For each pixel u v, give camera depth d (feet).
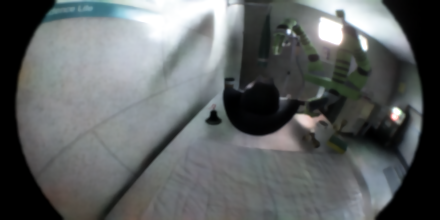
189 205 0.426
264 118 1.229
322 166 0.607
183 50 0.963
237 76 5.311
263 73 5.875
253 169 0.694
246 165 0.732
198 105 1.606
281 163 0.722
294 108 1.273
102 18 0.208
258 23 4.449
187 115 1.342
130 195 0.398
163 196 0.457
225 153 0.847
